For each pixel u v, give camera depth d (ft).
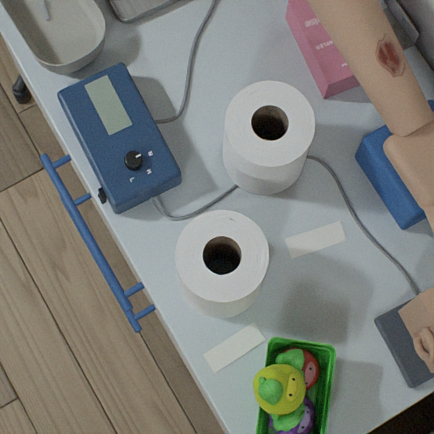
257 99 3.332
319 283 3.526
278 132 3.533
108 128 3.524
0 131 6.606
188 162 3.642
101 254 3.915
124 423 6.086
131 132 3.523
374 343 3.469
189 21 3.804
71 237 6.412
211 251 3.385
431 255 3.565
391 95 3.294
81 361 6.188
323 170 3.646
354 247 3.566
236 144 3.284
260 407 3.231
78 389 6.138
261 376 3.078
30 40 3.748
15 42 3.761
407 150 3.321
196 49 3.771
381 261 3.554
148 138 3.518
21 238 6.402
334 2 3.278
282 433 3.212
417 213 3.375
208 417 6.110
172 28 3.793
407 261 3.556
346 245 3.568
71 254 6.380
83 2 3.793
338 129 3.693
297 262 3.545
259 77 3.745
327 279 3.530
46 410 6.096
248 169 3.356
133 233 3.560
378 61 3.281
